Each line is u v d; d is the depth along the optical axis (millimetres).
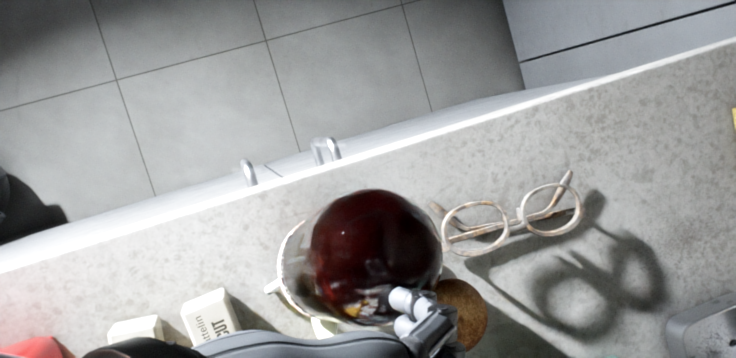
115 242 441
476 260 503
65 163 1263
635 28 970
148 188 1301
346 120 1388
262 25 1339
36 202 1254
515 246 510
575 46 1172
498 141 503
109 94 1276
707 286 553
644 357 542
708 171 548
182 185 1316
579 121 518
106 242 440
